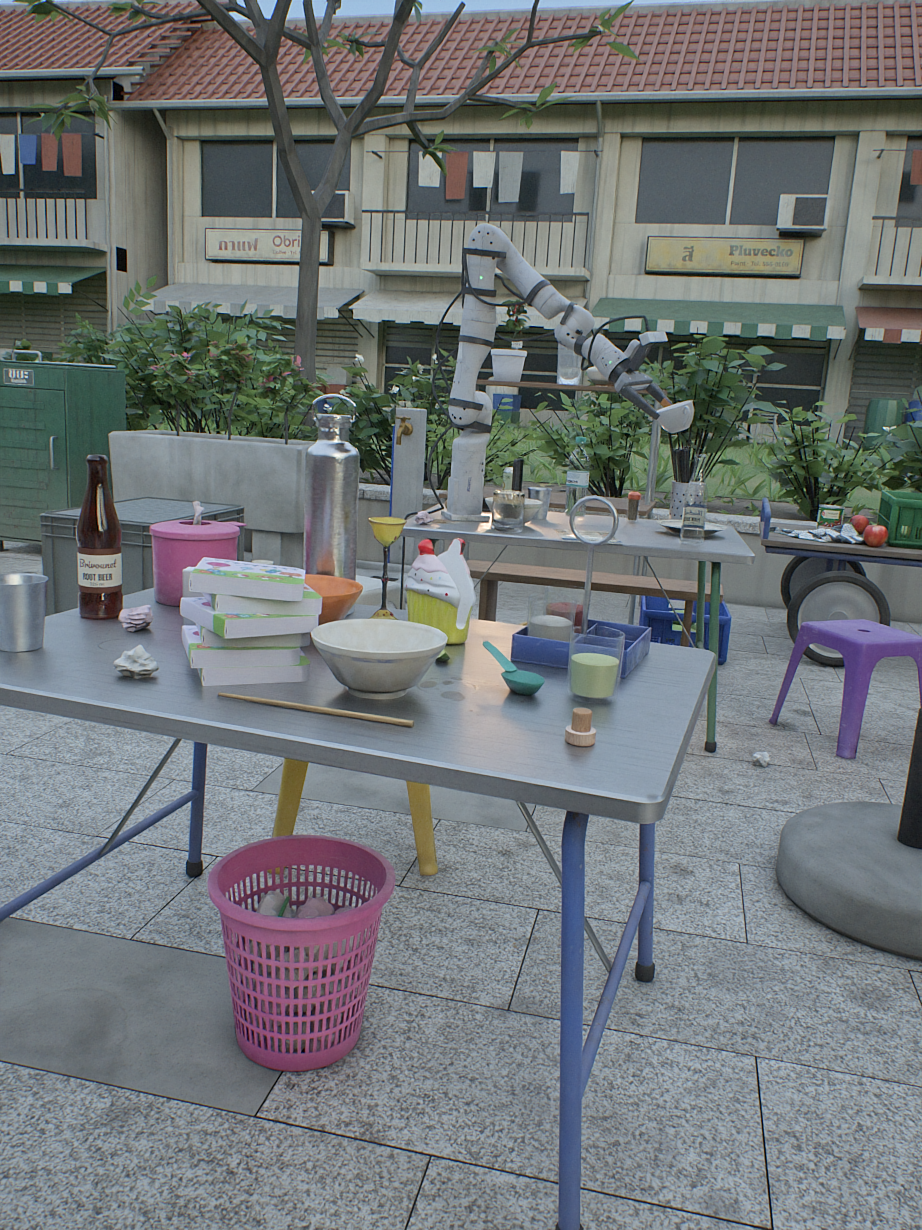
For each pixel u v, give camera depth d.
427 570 1.346
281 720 1.016
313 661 1.240
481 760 0.938
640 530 2.724
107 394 4.674
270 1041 1.252
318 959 1.264
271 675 1.139
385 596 1.461
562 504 3.894
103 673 1.139
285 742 0.977
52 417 4.438
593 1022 1.132
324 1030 1.254
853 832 1.830
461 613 1.368
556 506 3.901
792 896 1.772
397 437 4.363
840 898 1.668
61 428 4.437
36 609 1.202
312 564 1.469
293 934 1.191
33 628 1.205
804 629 2.716
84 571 1.371
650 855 1.463
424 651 1.069
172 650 1.252
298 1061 1.258
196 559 1.470
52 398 4.419
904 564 3.396
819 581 3.417
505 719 1.062
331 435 1.438
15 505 4.581
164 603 1.494
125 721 1.034
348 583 1.428
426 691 1.144
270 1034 1.247
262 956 1.209
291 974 1.211
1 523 4.621
